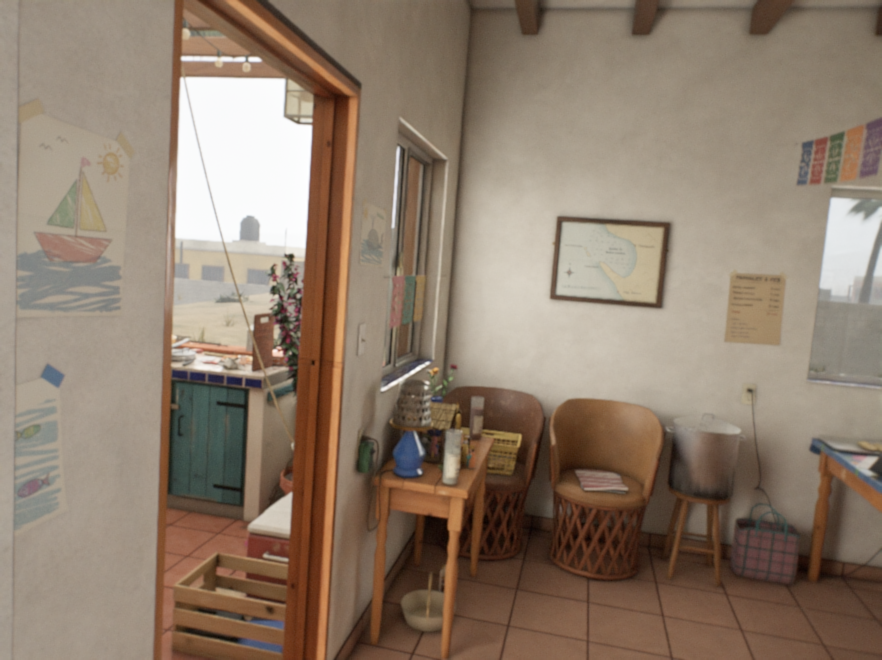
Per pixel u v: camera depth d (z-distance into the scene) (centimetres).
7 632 54.5
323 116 211.5
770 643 285.5
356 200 216.3
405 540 336.3
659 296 364.3
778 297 353.6
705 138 354.7
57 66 91.3
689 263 361.6
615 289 370.0
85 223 99.1
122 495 113.6
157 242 116.5
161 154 115.4
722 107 351.7
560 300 377.7
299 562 226.4
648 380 371.2
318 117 211.9
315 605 226.5
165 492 126.0
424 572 327.5
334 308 216.1
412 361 351.4
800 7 339.8
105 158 101.9
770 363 357.2
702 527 371.7
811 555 348.8
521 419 374.4
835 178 285.6
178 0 116.0
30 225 89.2
